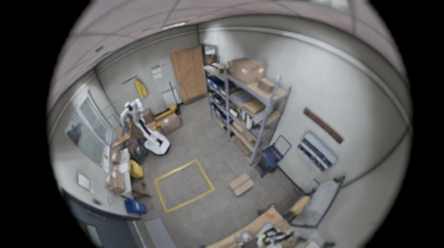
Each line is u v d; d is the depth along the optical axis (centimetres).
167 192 199.2
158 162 250.8
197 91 409.3
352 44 41.6
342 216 46.7
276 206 178.8
